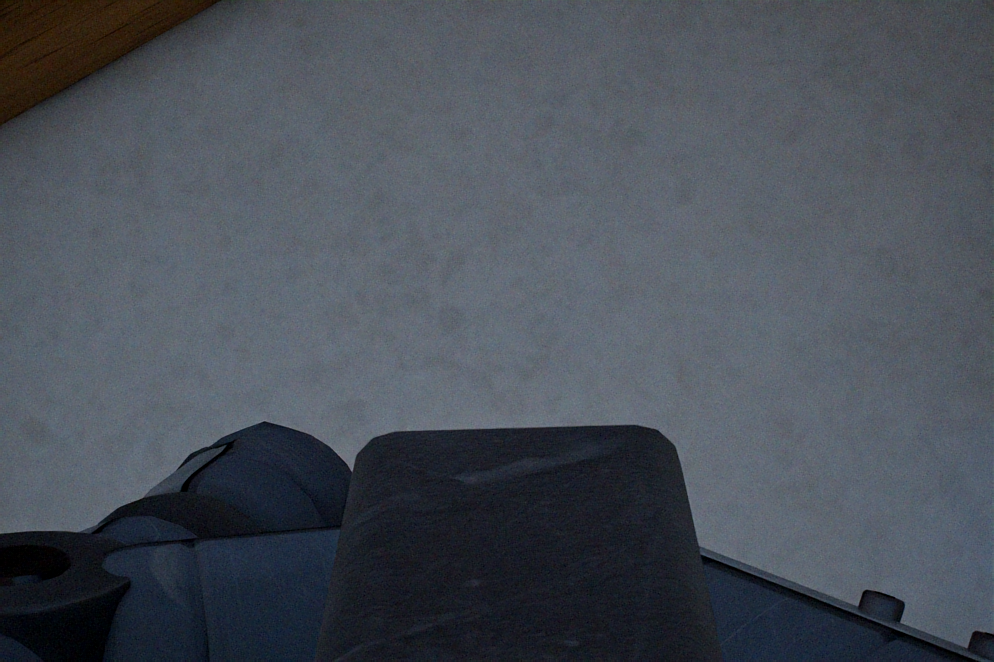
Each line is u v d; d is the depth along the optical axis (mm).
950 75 409
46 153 415
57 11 409
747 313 398
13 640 160
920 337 395
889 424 390
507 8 418
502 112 412
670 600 92
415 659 87
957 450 388
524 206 406
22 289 407
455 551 98
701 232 403
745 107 410
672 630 89
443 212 407
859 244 401
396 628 90
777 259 401
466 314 401
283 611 165
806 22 414
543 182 408
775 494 388
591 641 88
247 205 410
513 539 99
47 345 404
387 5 420
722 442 391
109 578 165
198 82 418
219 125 415
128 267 407
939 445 389
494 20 418
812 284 399
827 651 146
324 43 418
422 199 408
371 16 420
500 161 409
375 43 418
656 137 409
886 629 148
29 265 409
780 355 395
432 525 101
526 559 97
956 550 383
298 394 398
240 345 402
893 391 392
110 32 409
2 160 415
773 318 397
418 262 404
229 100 416
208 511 215
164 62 419
